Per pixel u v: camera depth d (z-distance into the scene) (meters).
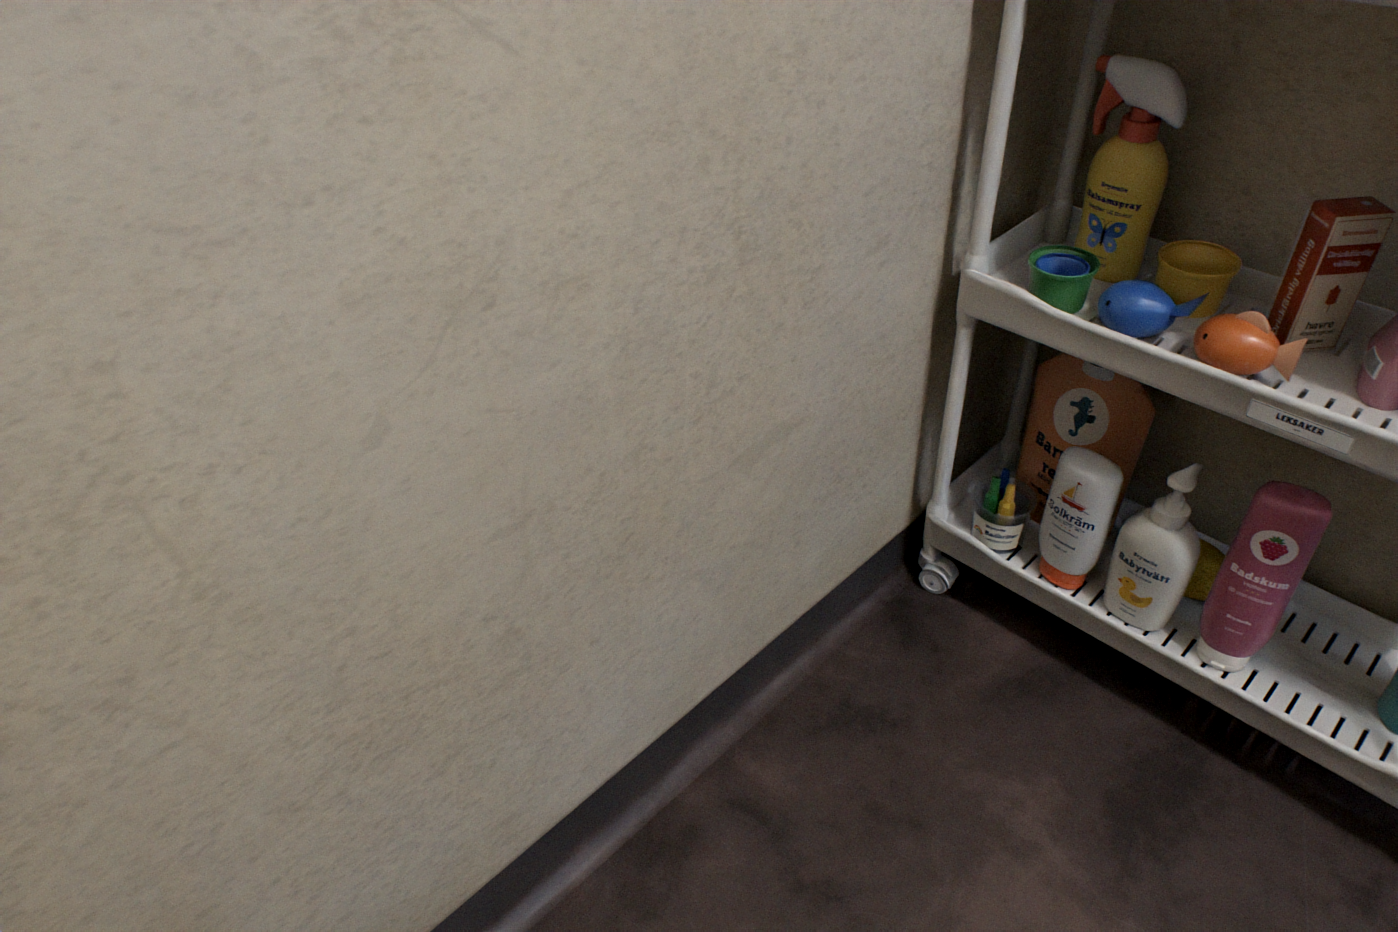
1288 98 0.769
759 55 0.586
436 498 0.555
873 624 1.063
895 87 0.702
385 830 0.653
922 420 0.990
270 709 0.535
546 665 0.704
